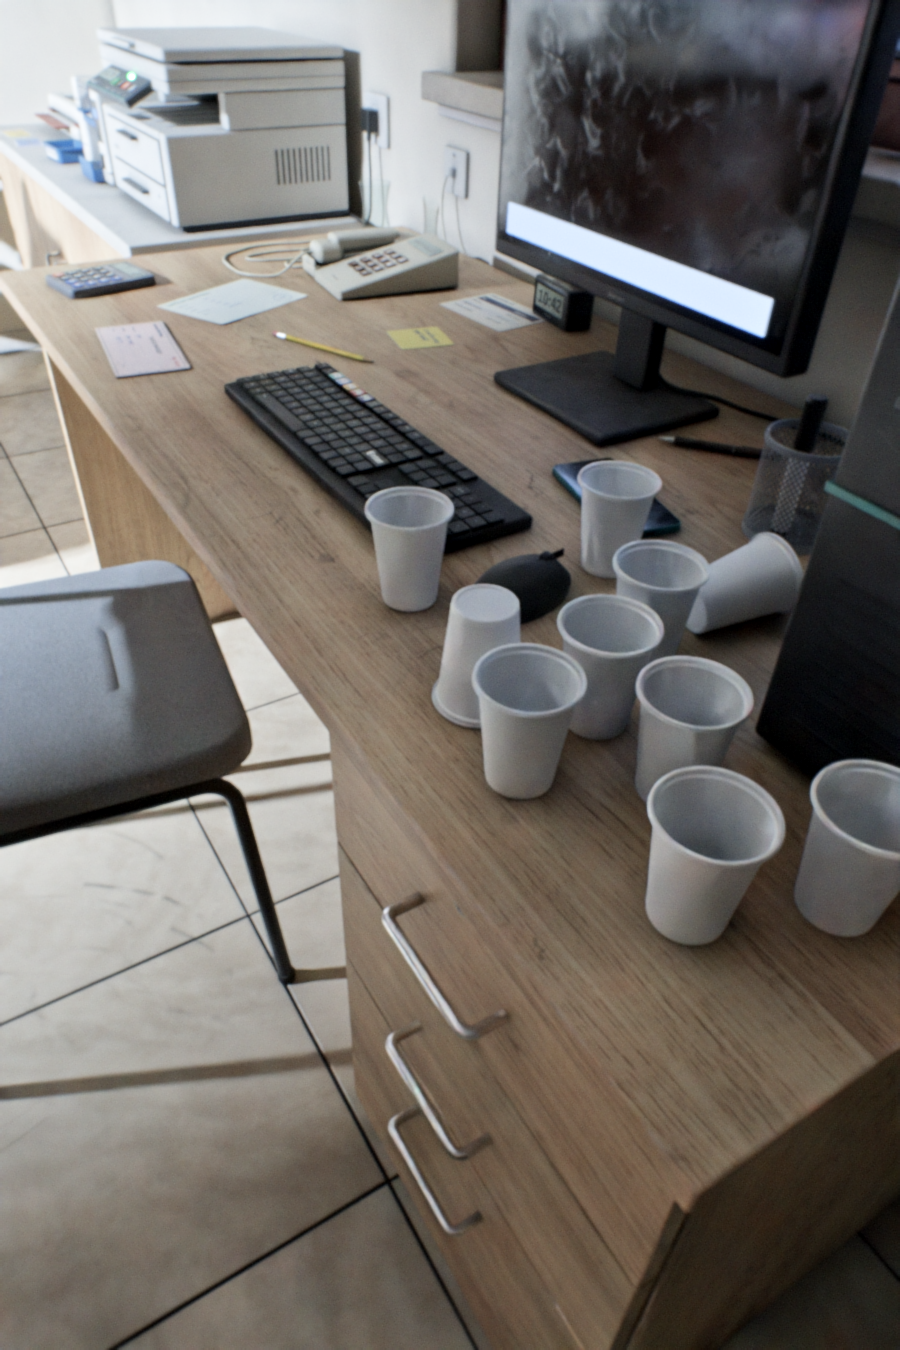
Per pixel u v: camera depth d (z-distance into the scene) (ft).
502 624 1.991
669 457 3.279
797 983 1.628
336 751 2.435
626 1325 1.990
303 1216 3.542
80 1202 3.559
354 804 2.445
